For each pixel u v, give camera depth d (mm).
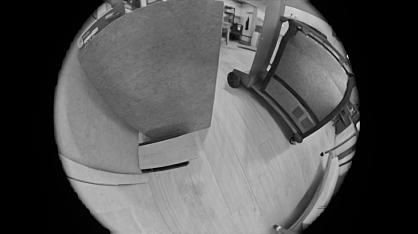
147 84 220
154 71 199
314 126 307
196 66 237
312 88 265
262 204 301
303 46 187
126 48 109
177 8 83
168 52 173
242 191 391
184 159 415
